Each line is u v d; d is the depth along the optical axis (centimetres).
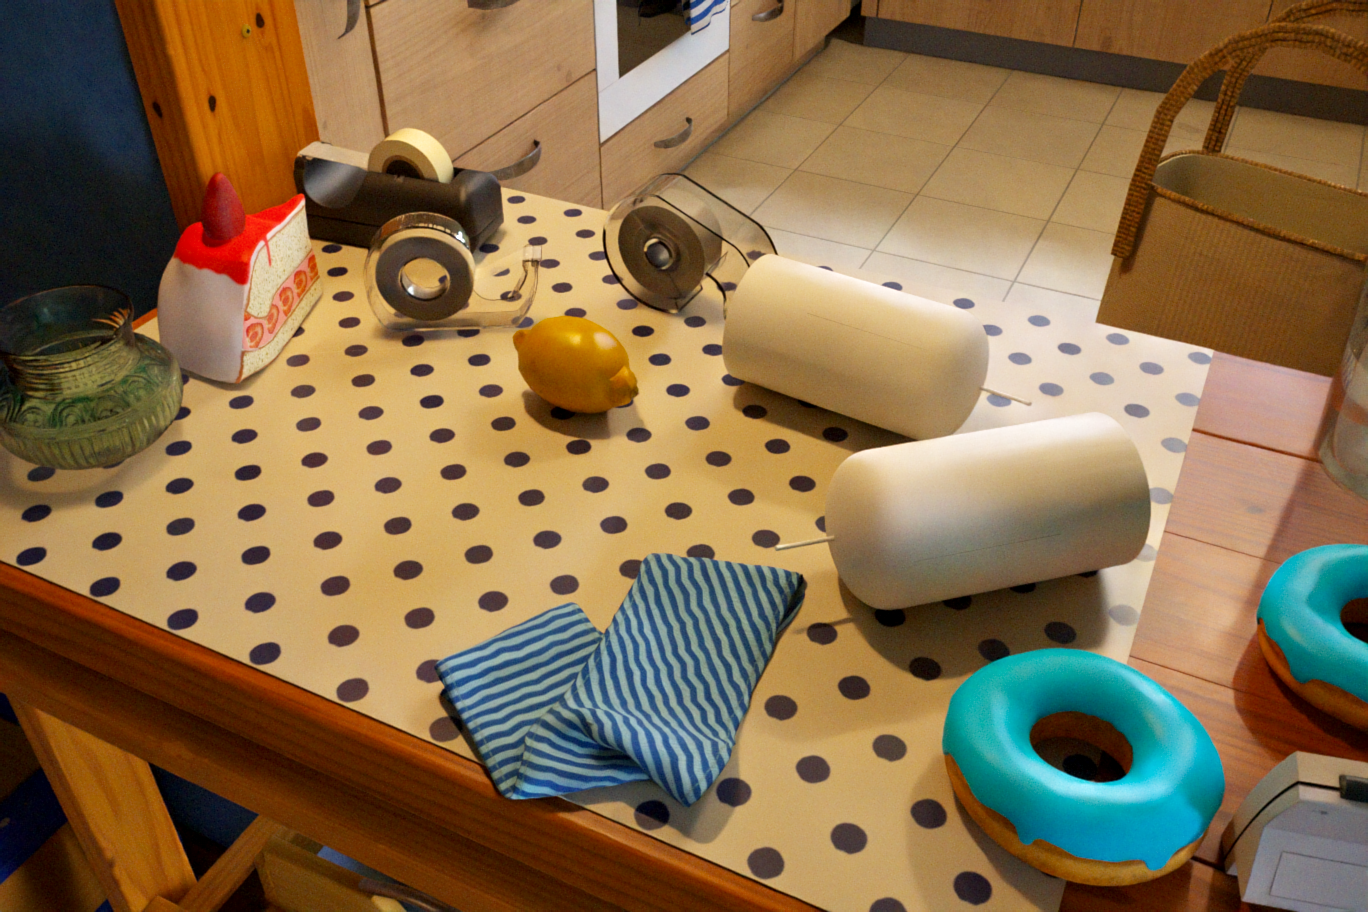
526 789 45.7
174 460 62.6
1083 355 70.6
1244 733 48.9
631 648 51.4
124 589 55.1
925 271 252.2
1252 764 47.7
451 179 79.4
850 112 318.9
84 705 57.3
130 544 57.5
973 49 345.0
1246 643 52.8
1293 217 95.0
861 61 348.5
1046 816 41.8
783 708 49.7
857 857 44.2
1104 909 42.8
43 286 91.1
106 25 72.9
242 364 67.0
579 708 47.5
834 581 55.6
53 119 79.9
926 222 269.6
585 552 57.2
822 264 79.1
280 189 82.5
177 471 61.9
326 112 165.2
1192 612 54.3
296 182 79.8
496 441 64.0
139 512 59.4
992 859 44.2
